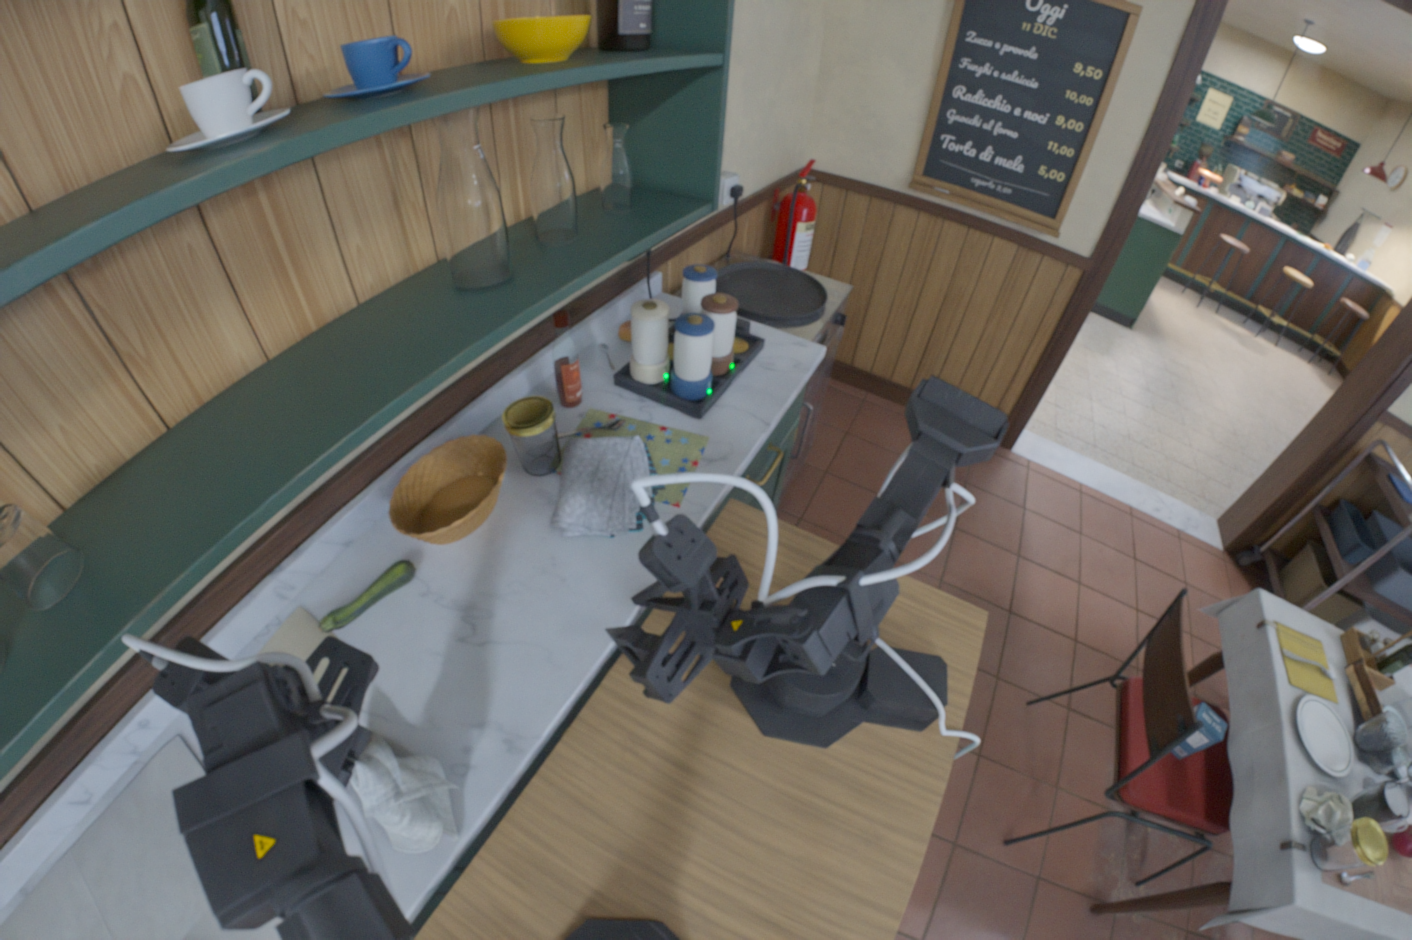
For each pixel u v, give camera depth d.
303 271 0.588
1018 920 1.111
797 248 1.958
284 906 0.151
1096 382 2.981
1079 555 2.021
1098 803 1.325
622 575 0.816
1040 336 2.038
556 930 0.480
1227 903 0.711
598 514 0.849
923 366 2.439
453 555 0.818
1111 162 1.474
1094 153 1.489
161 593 0.356
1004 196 1.757
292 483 0.457
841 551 0.437
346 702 0.327
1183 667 0.827
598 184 1.044
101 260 0.361
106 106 0.302
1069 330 1.940
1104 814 1.001
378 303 0.688
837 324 1.627
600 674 0.796
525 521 0.874
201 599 0.598
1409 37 1.744
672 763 0.627
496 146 0.774
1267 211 3.654
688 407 1.057
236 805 0.168
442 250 0.782
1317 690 0.812
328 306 0.644
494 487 0.827
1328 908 0.507
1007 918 1.118
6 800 0.353
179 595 0.372
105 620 0.328
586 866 0.533
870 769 0.627
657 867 0.539
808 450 2.188
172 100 0.354
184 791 0.165
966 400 0.507
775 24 1.365
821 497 2.176
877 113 1.807
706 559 0.414
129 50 0.294
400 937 0.163
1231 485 2.401
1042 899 1.144
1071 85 1.379
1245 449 2.659
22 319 0.310
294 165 0.510
